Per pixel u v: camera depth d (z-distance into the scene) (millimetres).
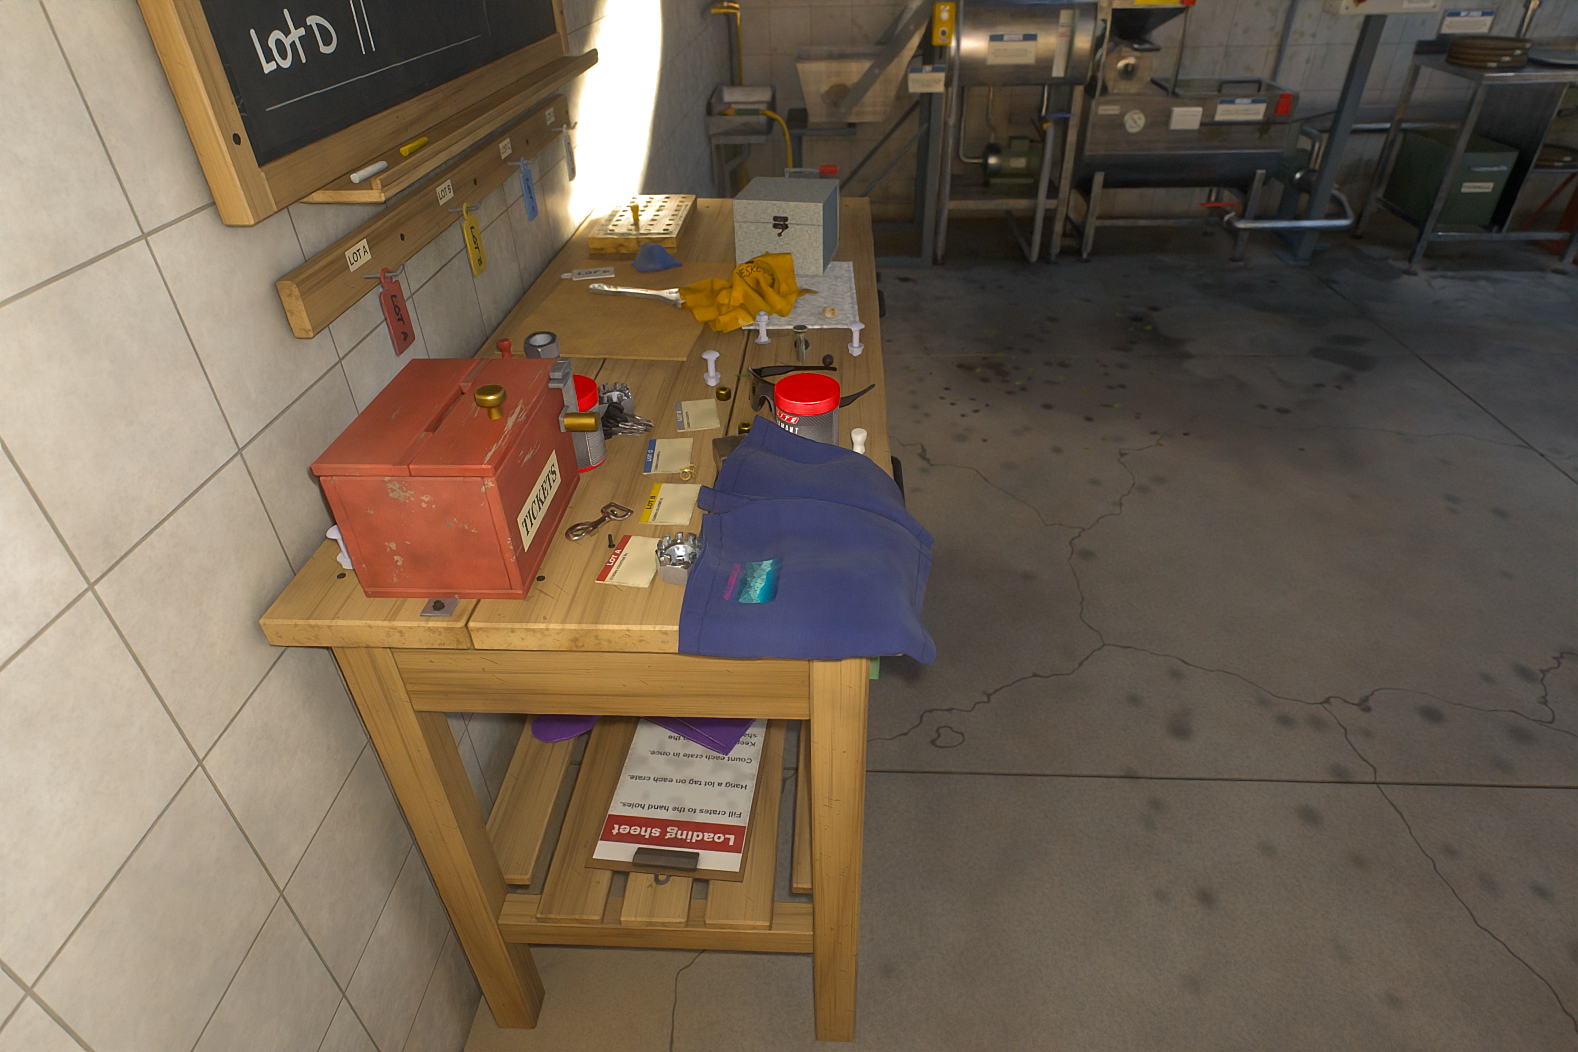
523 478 846
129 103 692
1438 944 1436
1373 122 4397
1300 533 2360
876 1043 1330
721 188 4092
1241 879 1538
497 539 815
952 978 1408
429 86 1143
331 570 902
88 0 654
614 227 1741
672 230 1717
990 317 3623
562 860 1246
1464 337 3360
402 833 1140
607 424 1100
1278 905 1497
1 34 587
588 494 1009
